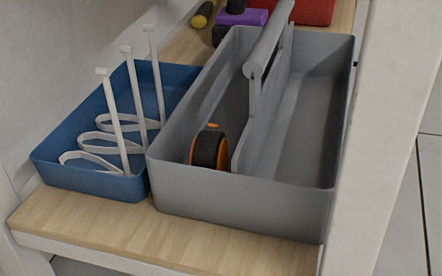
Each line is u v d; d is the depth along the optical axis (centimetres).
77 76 70.1
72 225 47.9
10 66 55.6
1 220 48.7
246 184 41.3
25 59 58.1
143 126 53.7
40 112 62.7
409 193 79.3
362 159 27.4
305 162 54.2
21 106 58.7
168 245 45.1
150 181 46.0
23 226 48.5
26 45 57.8
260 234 45.7
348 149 27.2
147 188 50.0
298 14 87.5
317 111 63.2
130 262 46.1
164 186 45.3
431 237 71.1
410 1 20.7
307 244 44.4
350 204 30.0
